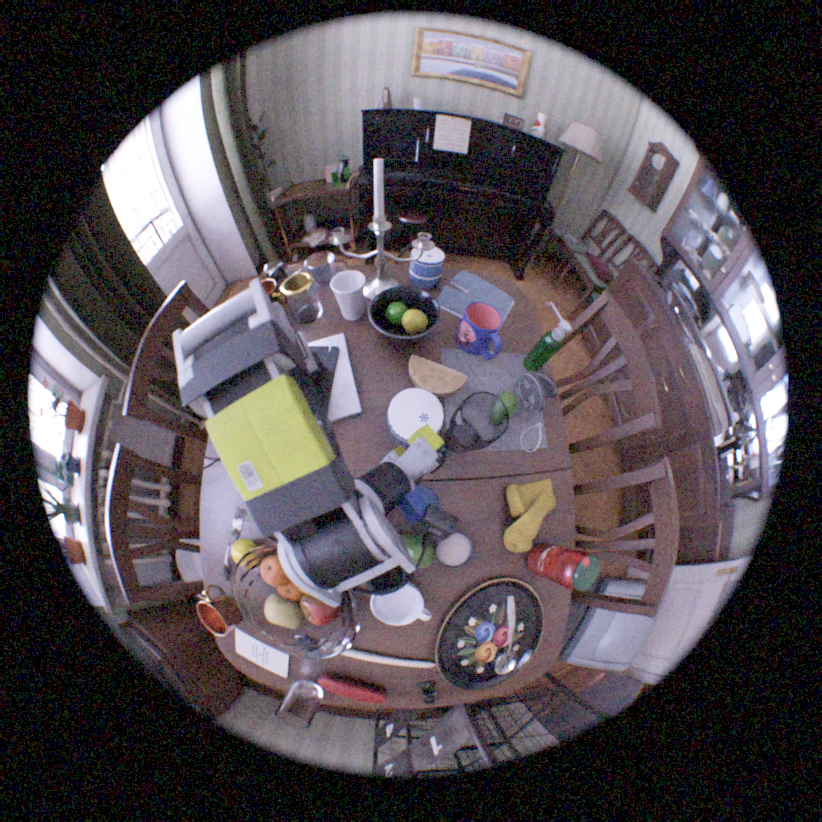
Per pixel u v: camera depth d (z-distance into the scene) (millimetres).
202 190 771
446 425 492
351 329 580
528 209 1185
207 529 349
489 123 734
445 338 584
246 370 120
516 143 839
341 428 477
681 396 656
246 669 180
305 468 126
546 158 883
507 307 646
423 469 243
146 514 264
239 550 296
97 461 330
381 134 883
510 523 413
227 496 391
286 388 125
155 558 505
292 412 125
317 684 209
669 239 550
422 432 243
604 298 480
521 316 642
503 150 924
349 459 452
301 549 120
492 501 432
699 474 455
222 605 234
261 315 119
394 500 242
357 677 238
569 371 1486
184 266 1070
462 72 432
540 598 335
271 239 1524
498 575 366
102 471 323
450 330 596
